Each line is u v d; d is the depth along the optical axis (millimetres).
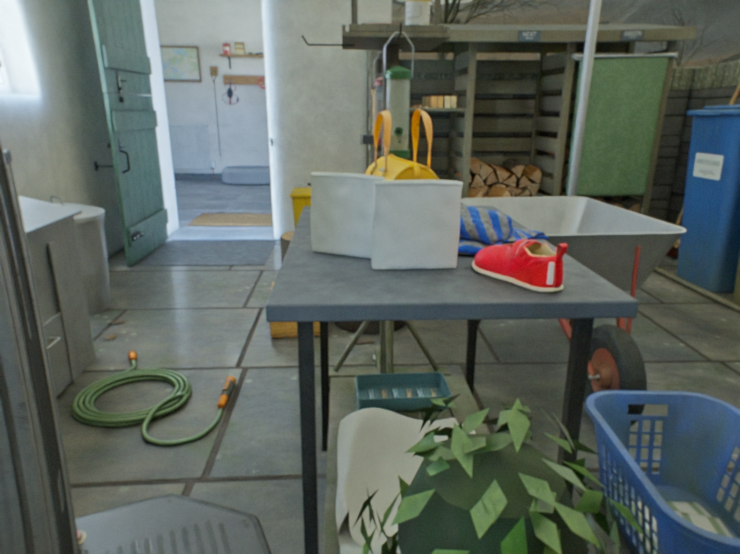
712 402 1588
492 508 539
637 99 3821
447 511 581
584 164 3936
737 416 1521
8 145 2892
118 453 1792
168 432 1904
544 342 2646
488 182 4288
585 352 929
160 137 4569
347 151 4465
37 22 3220
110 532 1112
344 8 4163
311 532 1006
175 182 7924
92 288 2920
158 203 4339
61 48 3451
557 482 610
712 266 3344
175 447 1822
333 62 4267
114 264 3877
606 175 3956
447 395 1609
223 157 8101
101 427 1934
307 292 879
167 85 7782
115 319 2899
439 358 2466
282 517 1517
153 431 1910
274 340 2643
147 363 2407
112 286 3412
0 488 715
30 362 756
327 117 4381
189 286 3422
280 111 4350
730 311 3075
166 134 4724
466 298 857
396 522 555
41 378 831
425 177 1299
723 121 3195
